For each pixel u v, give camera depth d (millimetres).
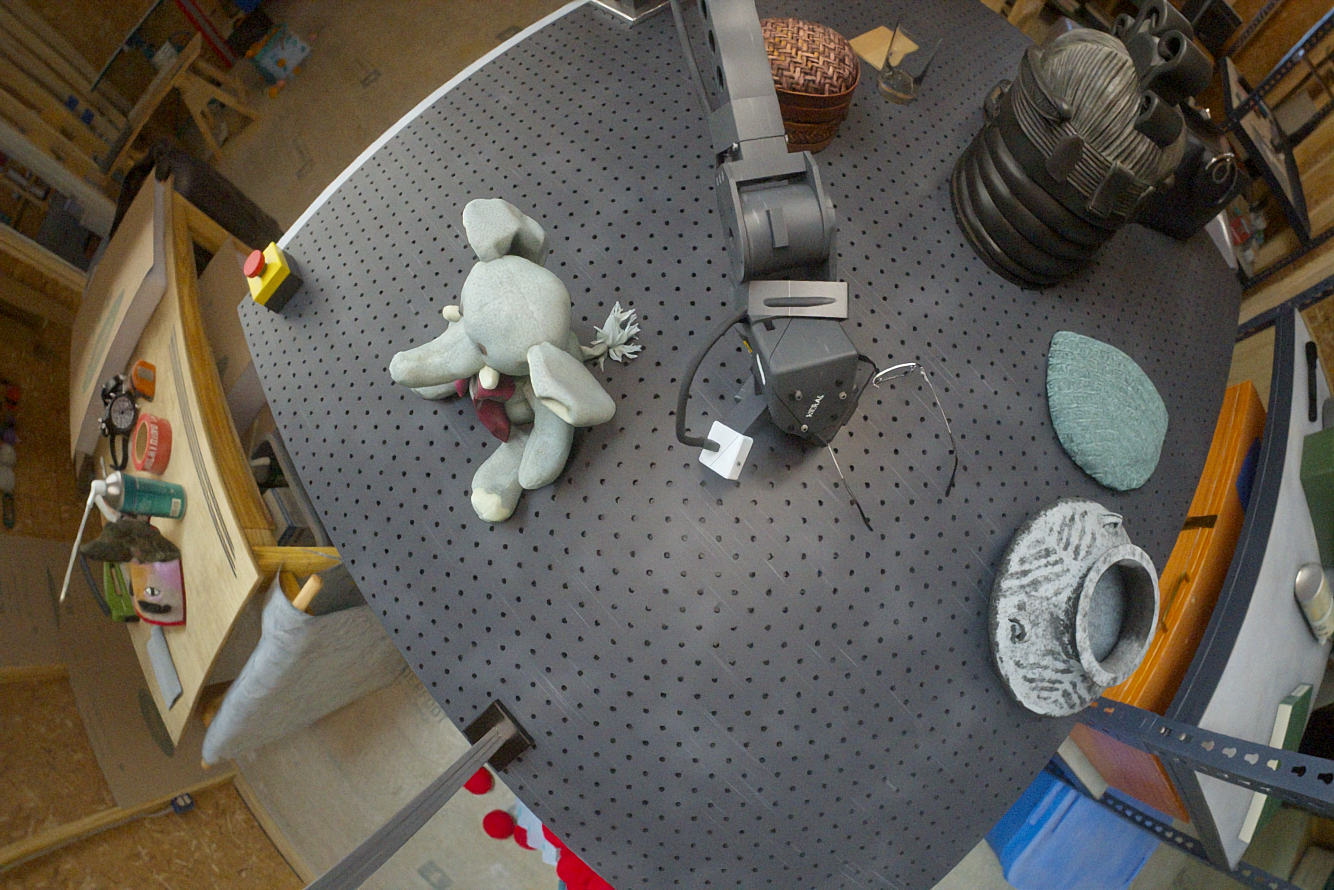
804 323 309
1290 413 353
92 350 493
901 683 441
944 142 564
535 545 468
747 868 404
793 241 285
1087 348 466
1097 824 769
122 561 443
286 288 508
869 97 577
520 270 325
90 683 527
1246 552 356
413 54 1710
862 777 423
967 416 492
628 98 573
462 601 456
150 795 538
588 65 589
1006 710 432
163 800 588
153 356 576
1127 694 489
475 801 1154
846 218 536
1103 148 302
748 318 321
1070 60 280
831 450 485
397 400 496
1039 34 1792
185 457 537
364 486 477
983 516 472
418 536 468
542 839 1098
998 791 413
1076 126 311
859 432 489
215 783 926
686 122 563
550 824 412
